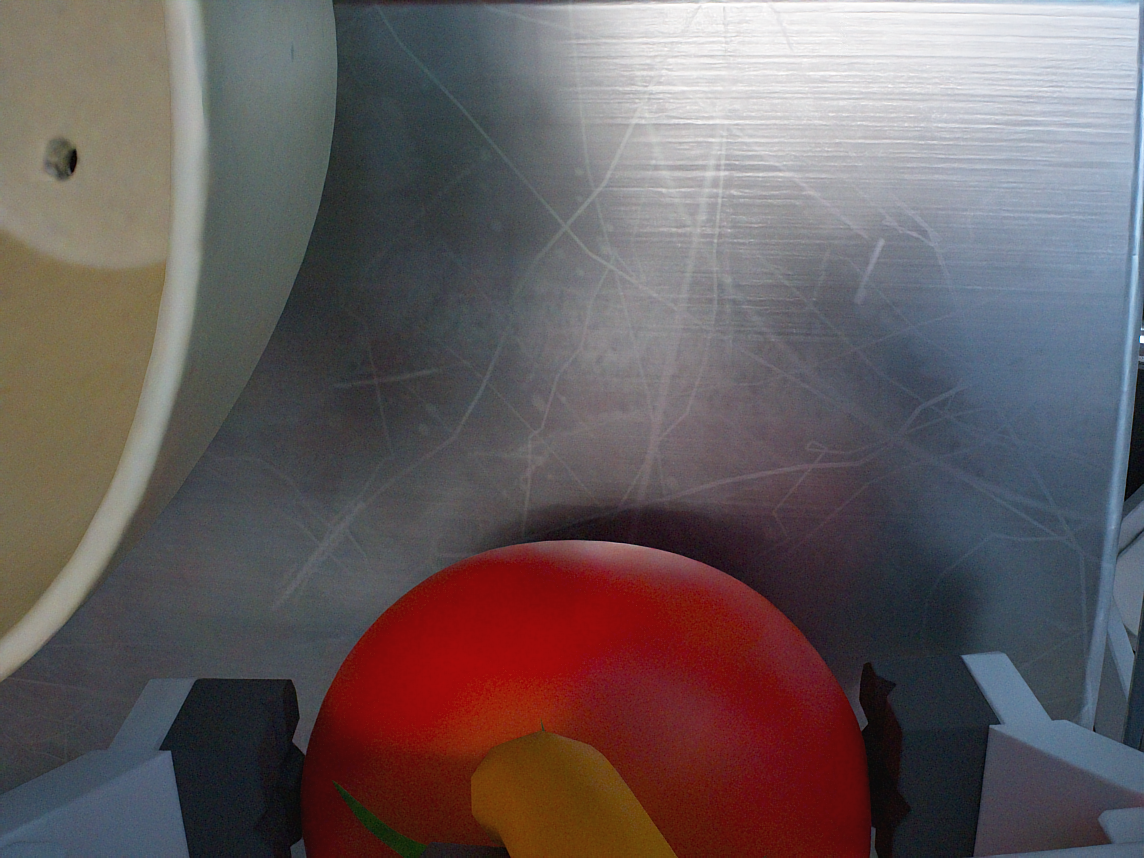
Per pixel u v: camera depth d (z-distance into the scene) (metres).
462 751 0.112
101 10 0.140
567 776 0.075
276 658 0.165
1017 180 0.127
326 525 0.158
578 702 0.111
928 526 0.140
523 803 0.075
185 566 0.164
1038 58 0.123
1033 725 0.114
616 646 0.113
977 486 0.137
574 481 0.148
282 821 0.124
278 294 0.094
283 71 0.082
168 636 0.168
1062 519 0.136
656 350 0.141
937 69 0.126
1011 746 0.113
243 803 0.117
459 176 0.141
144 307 0.141
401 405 0.150
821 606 0.146
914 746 0.116
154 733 0.118
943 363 0.134
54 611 0.082
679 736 0.109
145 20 0.139
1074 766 0.106
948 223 0.130
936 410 0.136
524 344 0.145
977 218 0.129
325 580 0.160
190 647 0.168
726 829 0.109
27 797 0.106
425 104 0.139
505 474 0.150
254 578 0.162
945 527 0.140
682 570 0.124
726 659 0.114
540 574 0.121
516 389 0.147
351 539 0.157
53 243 0.150
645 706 0.110
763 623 0.120
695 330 0.140
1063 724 0.114
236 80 0.073
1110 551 0.136
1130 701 0.237
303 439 0.155
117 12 0.140
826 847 0.112
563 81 0.135
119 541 0.080
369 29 0.138
